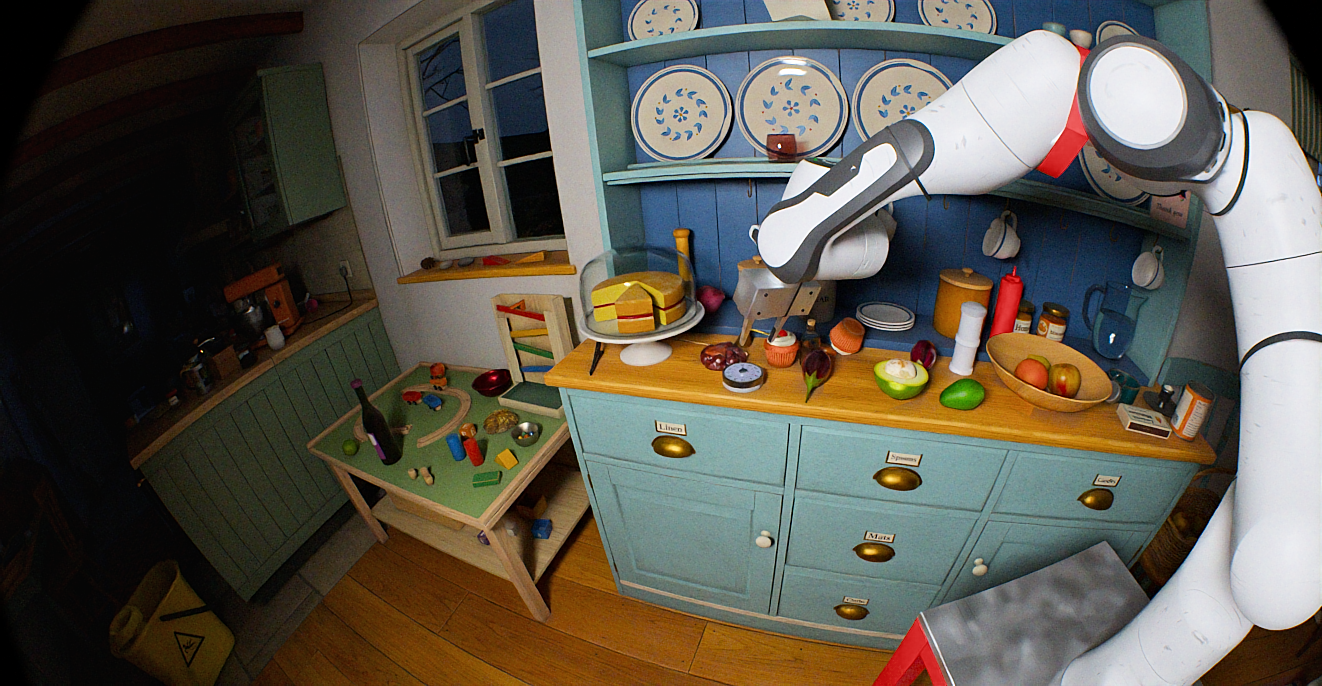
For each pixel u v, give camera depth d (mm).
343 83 1197
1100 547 458
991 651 389
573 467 1860
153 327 3375
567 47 953
